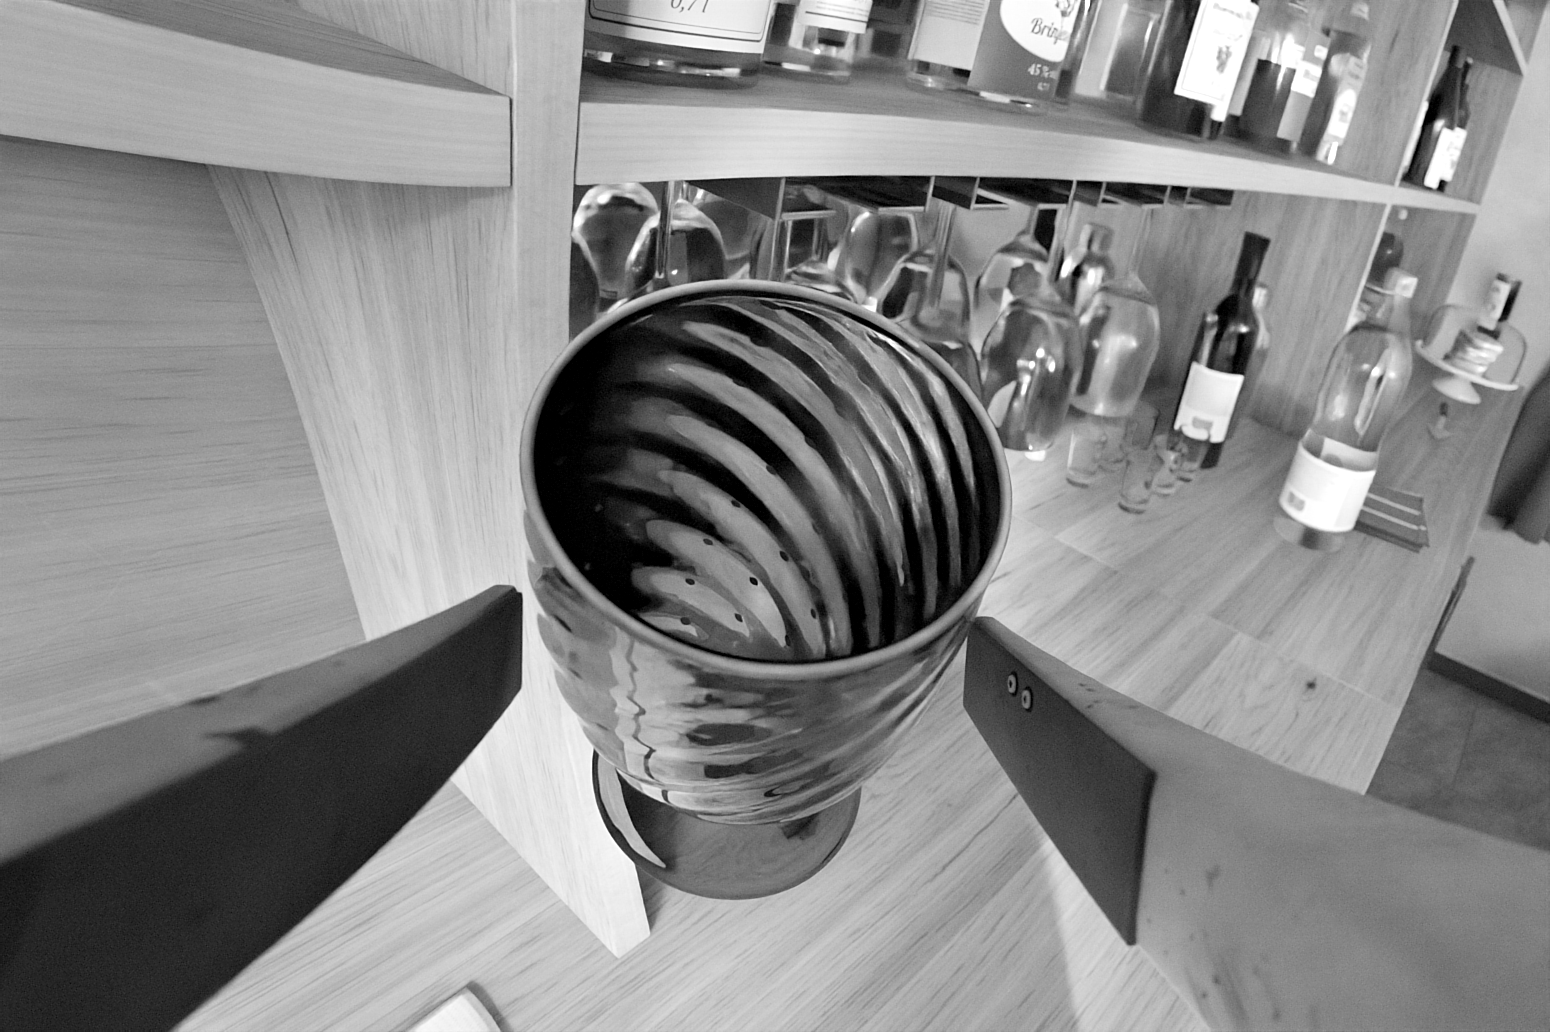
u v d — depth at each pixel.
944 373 0.144
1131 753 0.083
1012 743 0.111
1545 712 2.337
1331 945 0.054
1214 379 1.022
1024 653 0.115
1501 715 2.329
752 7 0.266
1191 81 0.624
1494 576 2.314
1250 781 0.075
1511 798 1.990
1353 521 0.964
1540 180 2.010
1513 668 2.355
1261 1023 0.059
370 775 0.060
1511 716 2.336
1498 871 0.058
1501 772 2.081
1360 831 0.065
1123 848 0.080
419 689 0.066
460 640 0.075
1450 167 1.764
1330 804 0.071
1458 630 2.395
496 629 0.086
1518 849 0.062
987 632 0.129
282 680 0.057
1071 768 0.093
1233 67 0.739
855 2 0.369
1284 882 0.059
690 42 0.250
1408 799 1.902
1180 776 0.076
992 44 0.426
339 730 0.055
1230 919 0.064
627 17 0.235
